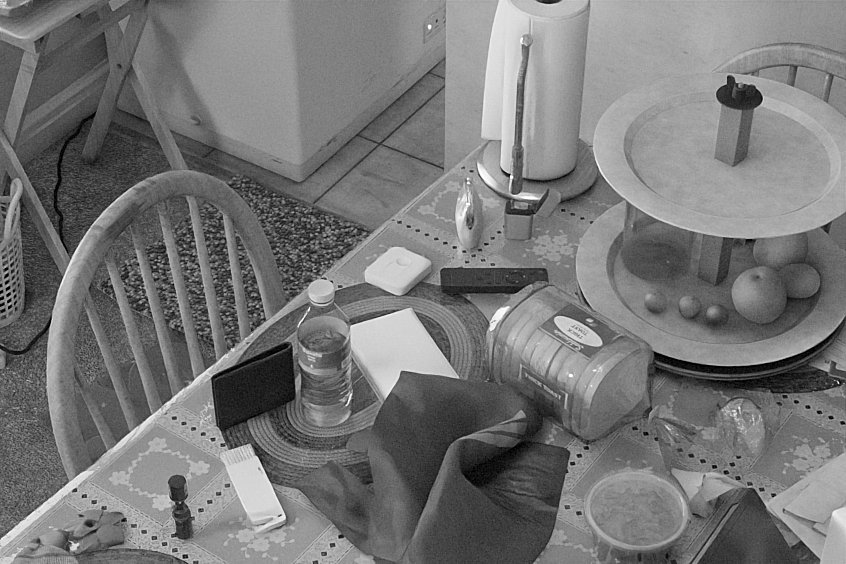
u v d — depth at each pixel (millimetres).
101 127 3683
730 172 2125
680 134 2186
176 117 3836
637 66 2962
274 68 3558
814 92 2791
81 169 3775
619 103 2217
